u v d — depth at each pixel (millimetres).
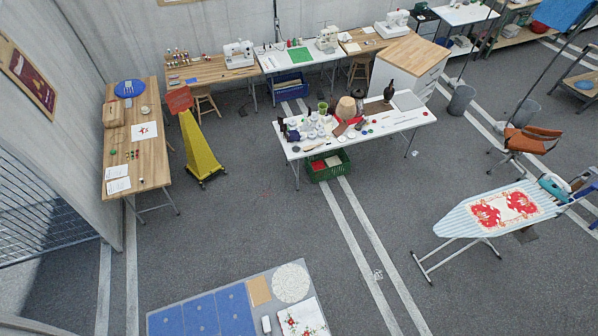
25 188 3968
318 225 3669
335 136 3541
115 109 3605
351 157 4324
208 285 3242
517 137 3858
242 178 4083
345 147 4439
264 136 4559
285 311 2364
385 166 4231
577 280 3344
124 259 3407
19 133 2329
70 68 3476
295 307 2381
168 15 4099
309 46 4683
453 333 2996
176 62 4258
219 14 4299
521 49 5997
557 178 2863
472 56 5859
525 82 5380
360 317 3068
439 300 3175
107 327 3007
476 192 3986
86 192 3021
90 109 3692
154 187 3107
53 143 2697
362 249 3494
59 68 3231
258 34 4685
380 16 5179
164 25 4168
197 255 3437
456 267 3386
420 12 5032
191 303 2424
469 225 2706
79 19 3834
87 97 3705
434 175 4145
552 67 5632
